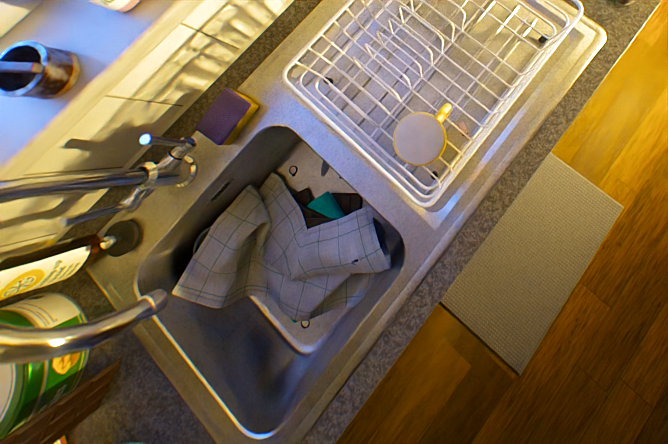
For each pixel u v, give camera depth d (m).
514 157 0.545
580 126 1.421
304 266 0.608
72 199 0.530
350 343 0.493
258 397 0.523
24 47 0.388
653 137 1.394
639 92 1.443
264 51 0.620
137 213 0.557
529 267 1.296
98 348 0.512
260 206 0.664
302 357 0.621
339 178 0.713
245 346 0.575
